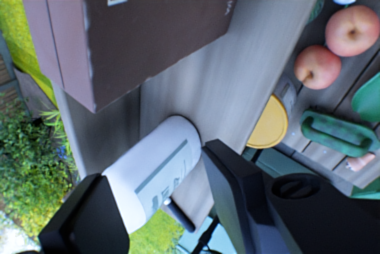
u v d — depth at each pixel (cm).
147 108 27.5
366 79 39.8
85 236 5.2
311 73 39.5
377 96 39.7
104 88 8.9
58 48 8.1
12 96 448.6
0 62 395.4
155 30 9.6
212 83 20.1
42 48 8.9
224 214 7.1
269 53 15.8
